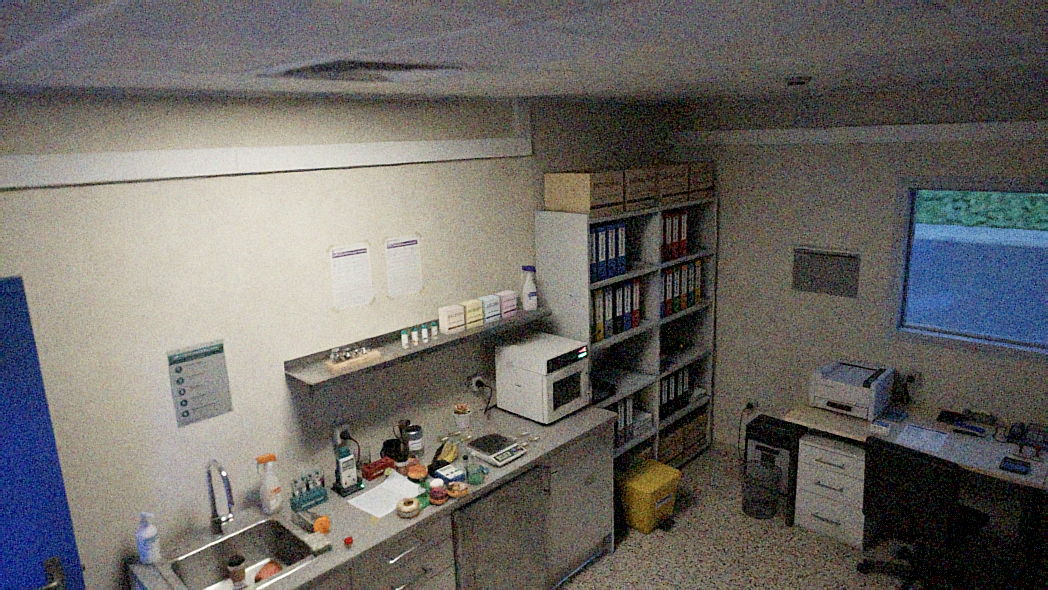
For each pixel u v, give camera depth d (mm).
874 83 3534
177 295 2587
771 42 1691
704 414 5086
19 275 2097
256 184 2757
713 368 5107
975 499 4027
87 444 2426
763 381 4841
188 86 2390
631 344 4583
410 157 3239
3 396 2085
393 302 3336
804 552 3908
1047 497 3772
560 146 4101
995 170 3663
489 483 3035
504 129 3739
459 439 3483
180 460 2674
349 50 1580
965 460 3418
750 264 4746
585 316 3845
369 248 3194
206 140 2592
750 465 4645
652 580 3708
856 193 4175
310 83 2431
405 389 3461
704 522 4239
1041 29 1613
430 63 1873
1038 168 3532
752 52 1901
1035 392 3721
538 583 3397
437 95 3346
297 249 2925
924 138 3824
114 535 2531
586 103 4229
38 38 1256
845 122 4144
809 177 4355
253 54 1595
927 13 1284
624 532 4161
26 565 2190
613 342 4056
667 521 4183
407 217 3332
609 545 3950
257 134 2734
